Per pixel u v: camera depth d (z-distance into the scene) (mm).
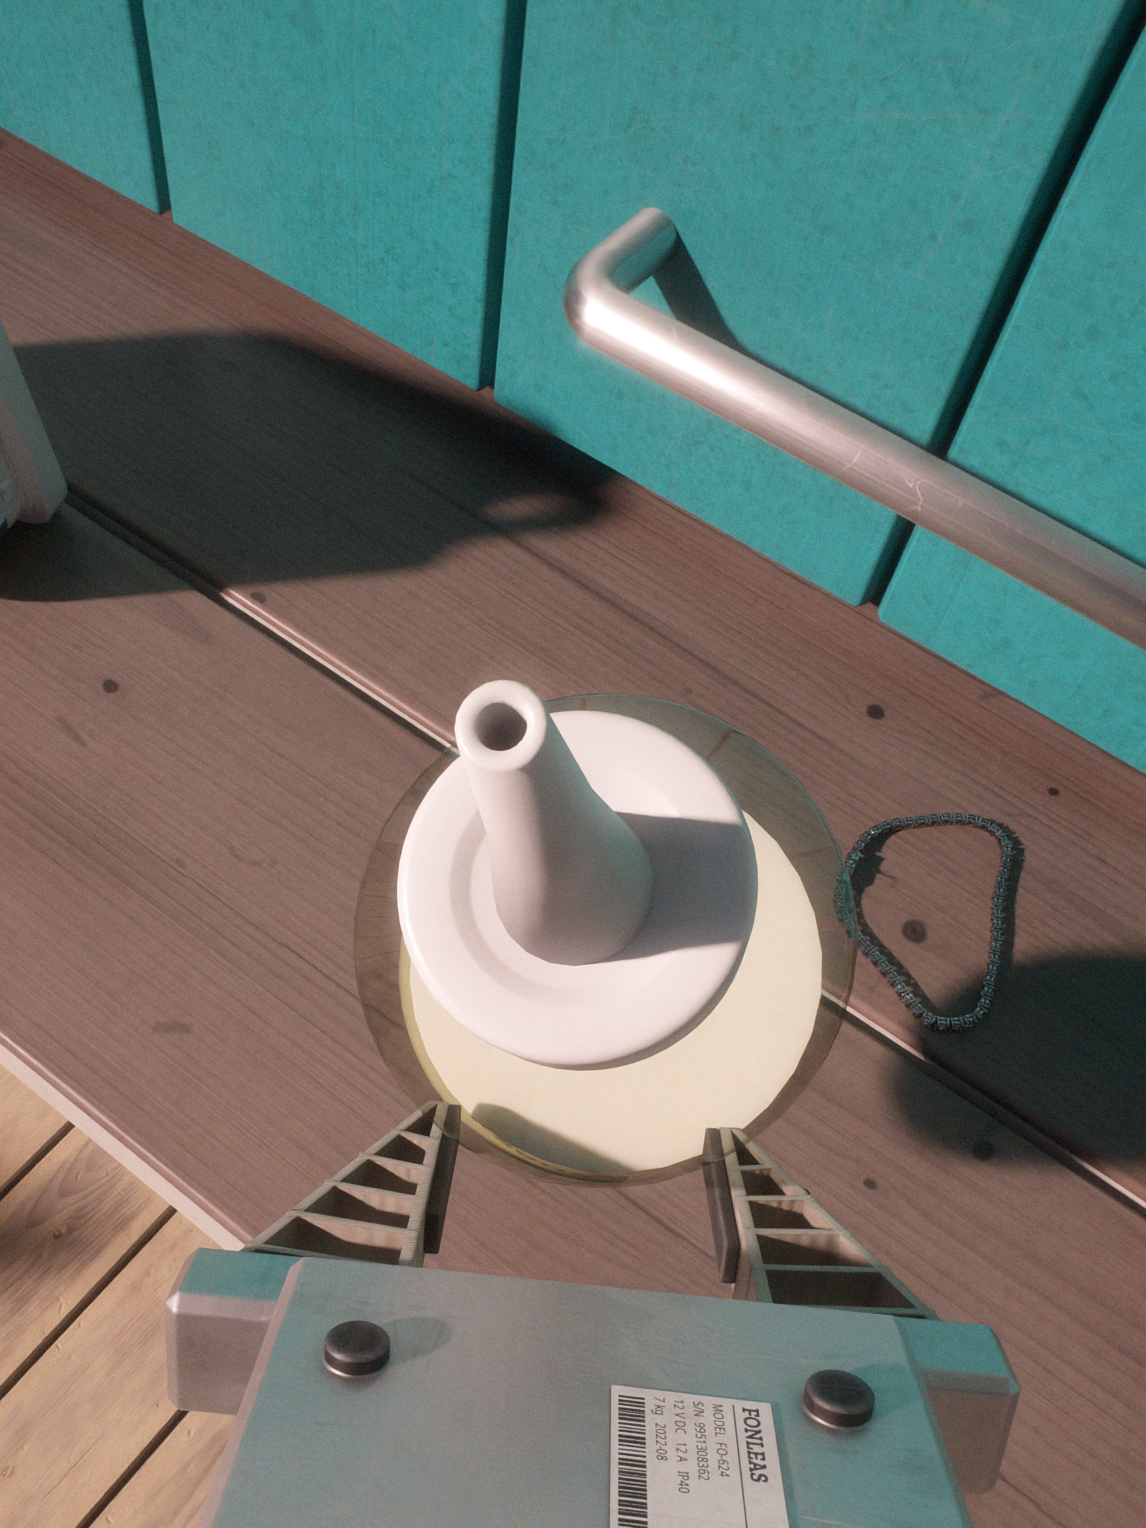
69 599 453
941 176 329
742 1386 124
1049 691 416
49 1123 1425
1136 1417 342
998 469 375
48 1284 1347
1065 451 358
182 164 495
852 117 333
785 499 429
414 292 468
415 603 458
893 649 456
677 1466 114
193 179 497
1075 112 304
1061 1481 334
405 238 453
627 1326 132
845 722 441
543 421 472
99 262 535
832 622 461
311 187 463
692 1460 115
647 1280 353
